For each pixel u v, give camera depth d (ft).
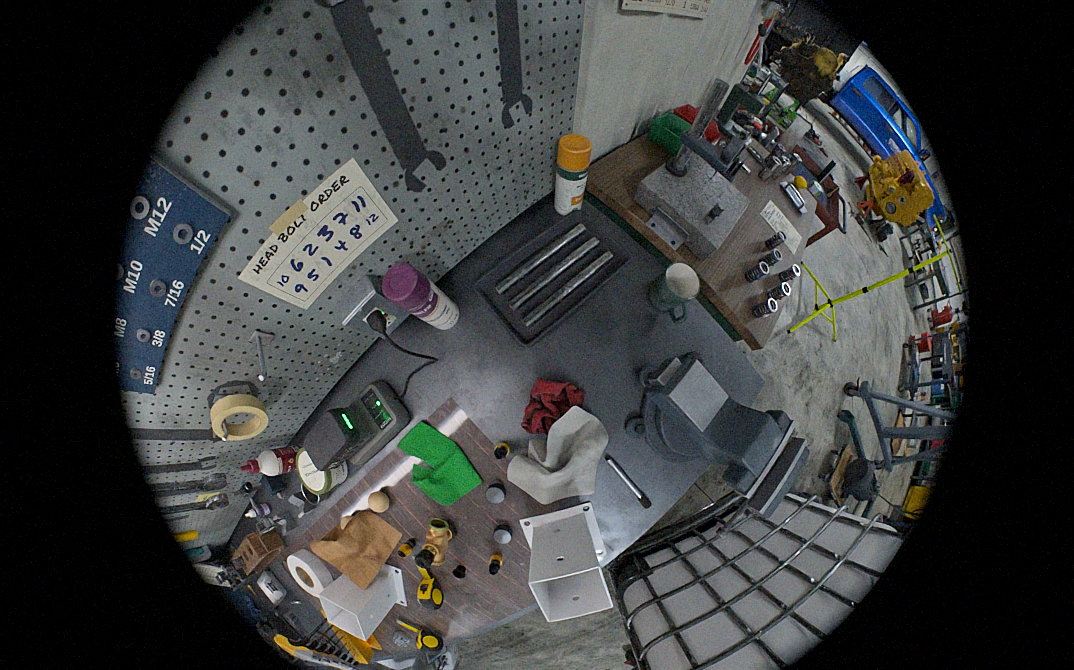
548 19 0.620
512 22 0.570
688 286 1.603
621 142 2.309
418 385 1.634
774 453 0.886
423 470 1.478
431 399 1.612
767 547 1.968
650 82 1.663
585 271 1.716
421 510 1.411
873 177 5.097
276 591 0.904
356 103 0.515
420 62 0.540
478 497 1.449
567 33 0.731
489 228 1.728
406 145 0.800
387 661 1.694
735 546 2.390
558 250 1.783
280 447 1.343
